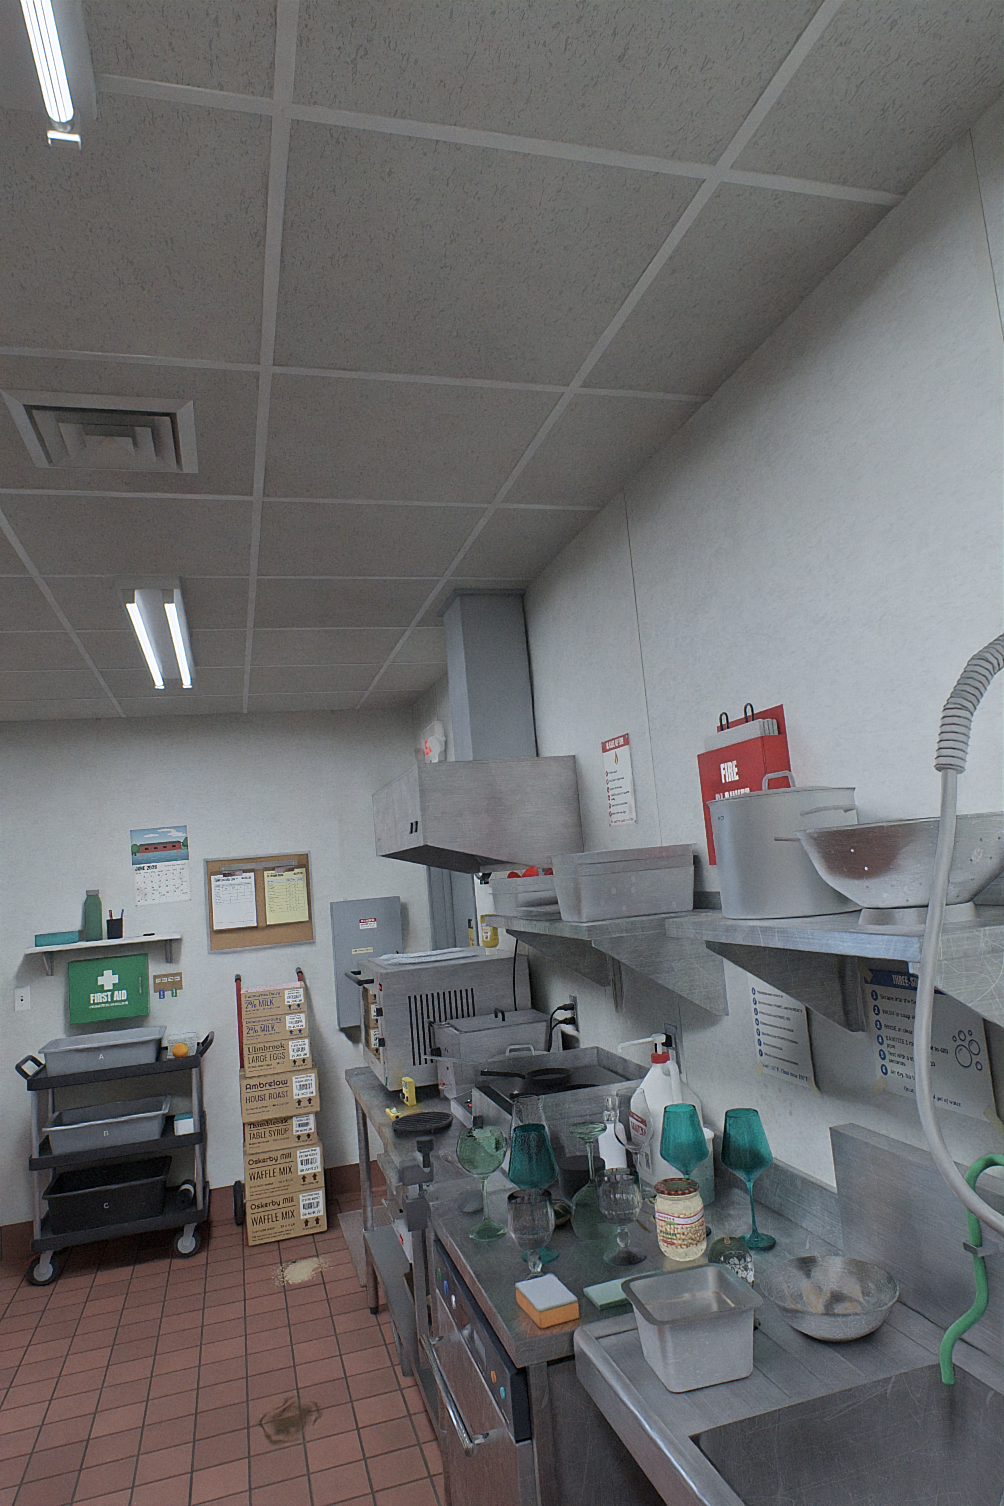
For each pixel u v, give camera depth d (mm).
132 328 1592
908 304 1435
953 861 1109
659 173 1338
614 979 2686
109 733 4919
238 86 1132
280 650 3845
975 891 1155
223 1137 4798
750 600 1902
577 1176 2005
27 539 2460
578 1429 1493
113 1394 3140
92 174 1249
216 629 3444
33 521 2349
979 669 900
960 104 1260
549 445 2179
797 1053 1806
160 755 4975
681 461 2153
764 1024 1915
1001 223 1261
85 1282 4091
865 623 1567
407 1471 2597
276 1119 4449
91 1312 3786
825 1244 1713
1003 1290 1287
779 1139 1896
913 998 1488
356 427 2010
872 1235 1552
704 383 1953
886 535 1507
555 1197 2076
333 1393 3027
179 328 1604
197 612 3228
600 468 2332
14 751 4778
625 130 1254
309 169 1274
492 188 1339
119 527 2434
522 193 1354
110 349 1647
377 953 5041
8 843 4710
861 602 1574
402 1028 3159
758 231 1484
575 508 2572
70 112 1058
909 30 1137
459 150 1263
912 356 1432
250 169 1264
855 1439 1259
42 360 1663
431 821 2745
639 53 1136
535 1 1055
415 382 1848
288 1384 3106
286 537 2607
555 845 2843
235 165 1255
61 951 4708
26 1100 4572
